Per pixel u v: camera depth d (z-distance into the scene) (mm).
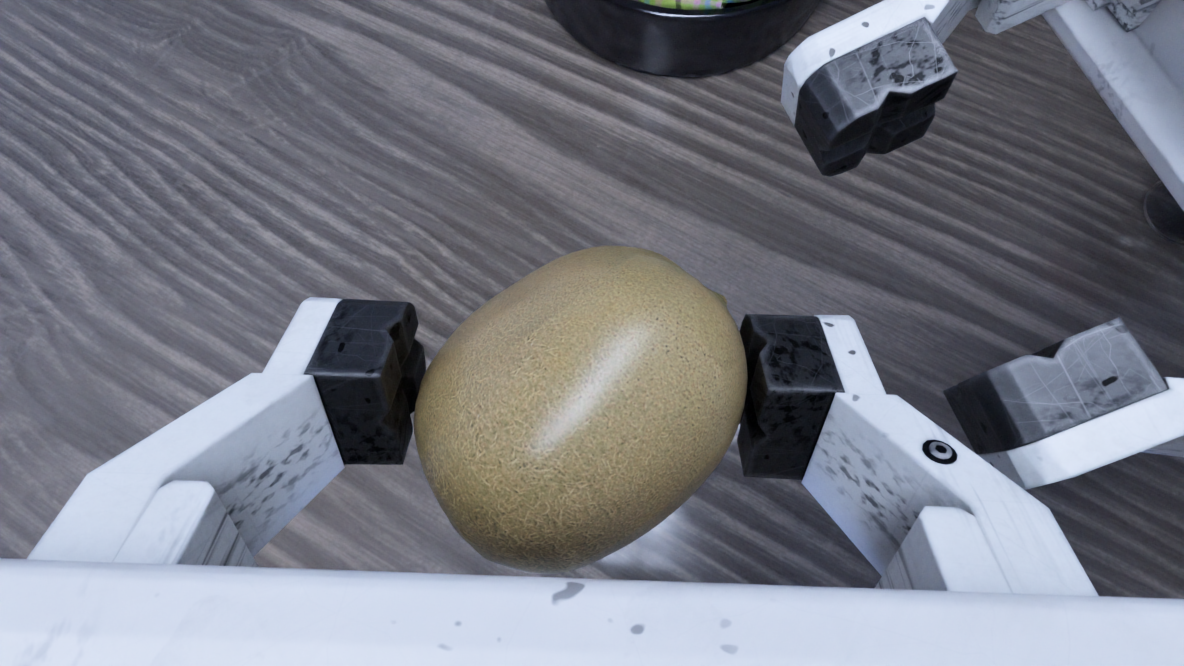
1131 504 401
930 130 485
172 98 503
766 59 507
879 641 50
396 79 506
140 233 468
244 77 508
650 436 77
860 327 439
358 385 84
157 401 430
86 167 485
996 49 506
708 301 84
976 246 456
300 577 54
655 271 85
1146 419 76
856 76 92
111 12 530
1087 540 395
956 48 507
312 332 88
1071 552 65
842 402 81
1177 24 98
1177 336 434
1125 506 401
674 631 51
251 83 506
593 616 52
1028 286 446
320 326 89
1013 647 50
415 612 51
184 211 473
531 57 510
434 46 515
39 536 404
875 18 93
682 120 491
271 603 52
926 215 463
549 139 487
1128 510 400
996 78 498
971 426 89
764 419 86
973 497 69
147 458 71
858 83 92
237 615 51
